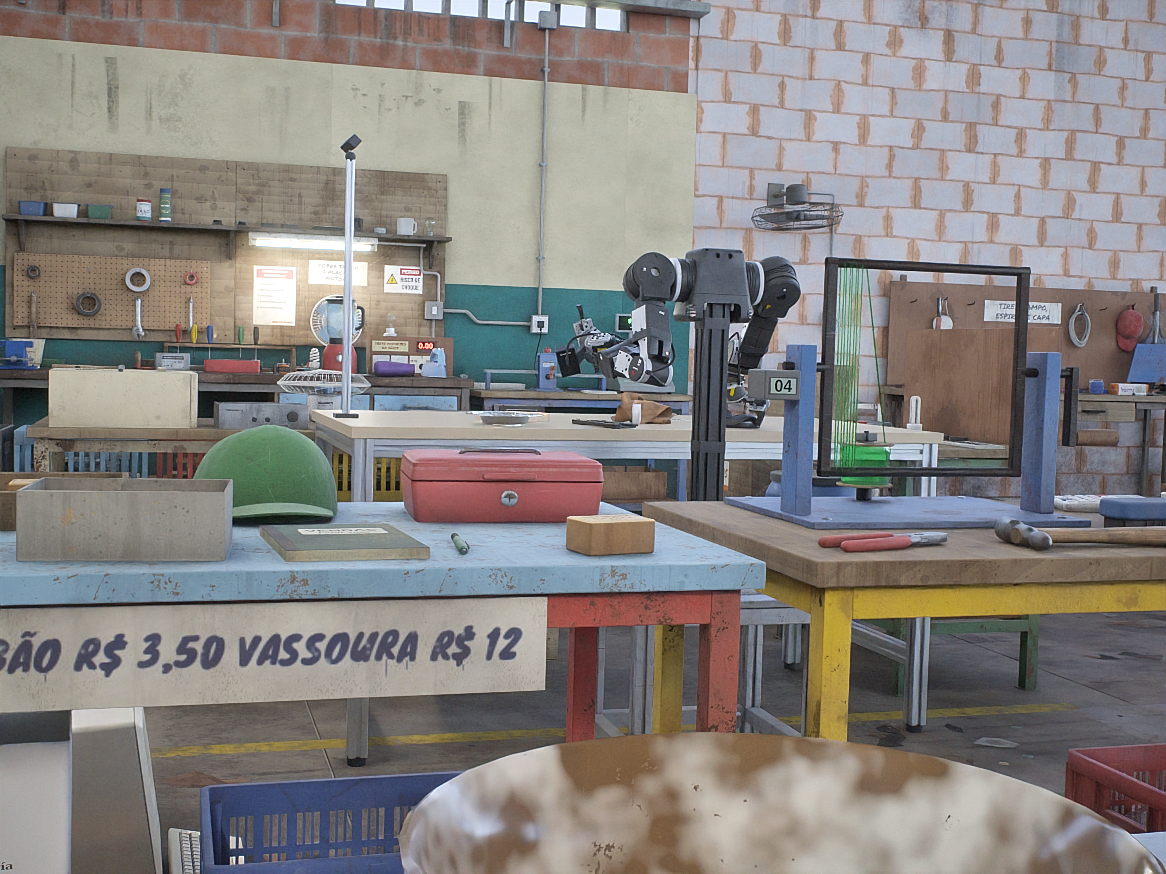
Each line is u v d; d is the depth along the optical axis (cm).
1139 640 517.1
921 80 812.4
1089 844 27.6
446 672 144.1
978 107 823.9
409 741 356.8
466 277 745.5
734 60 779.6
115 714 245.0
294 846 183.3
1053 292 837.8
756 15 781.5
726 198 783.5
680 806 32.5
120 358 699.3
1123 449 867.2
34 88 680.2
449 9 737.6
